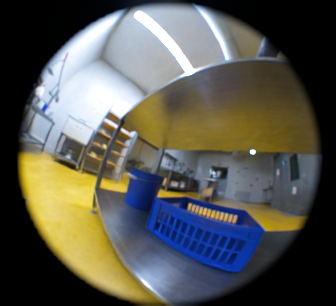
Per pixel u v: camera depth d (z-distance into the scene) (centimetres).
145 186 50.5
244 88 17.7
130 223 29.0
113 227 21.4
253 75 11.6
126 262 9.1
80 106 124.0
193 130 54.8
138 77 206.5
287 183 91.2
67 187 47.4
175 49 105.1
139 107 45.4
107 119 190.9
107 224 21.3
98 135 165.7
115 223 24.4
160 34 68.4
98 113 167.8
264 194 270.9
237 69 13.1
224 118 35.7
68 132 84.4
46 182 24.3
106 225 20.4
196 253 15.2
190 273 8.4
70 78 70.1
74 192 50.0
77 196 48.3
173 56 129.1
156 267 10.1
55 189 30.0
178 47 102.4
